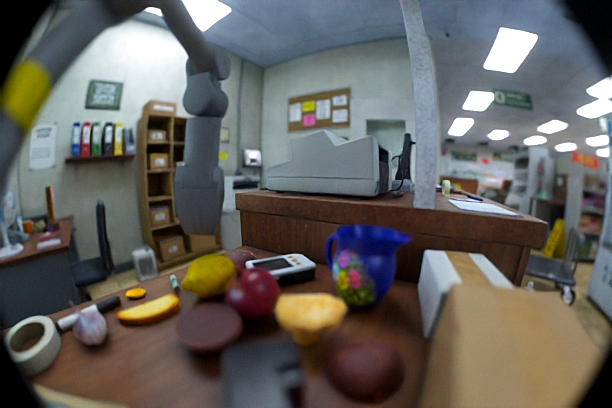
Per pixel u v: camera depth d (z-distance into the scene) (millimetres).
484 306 135
